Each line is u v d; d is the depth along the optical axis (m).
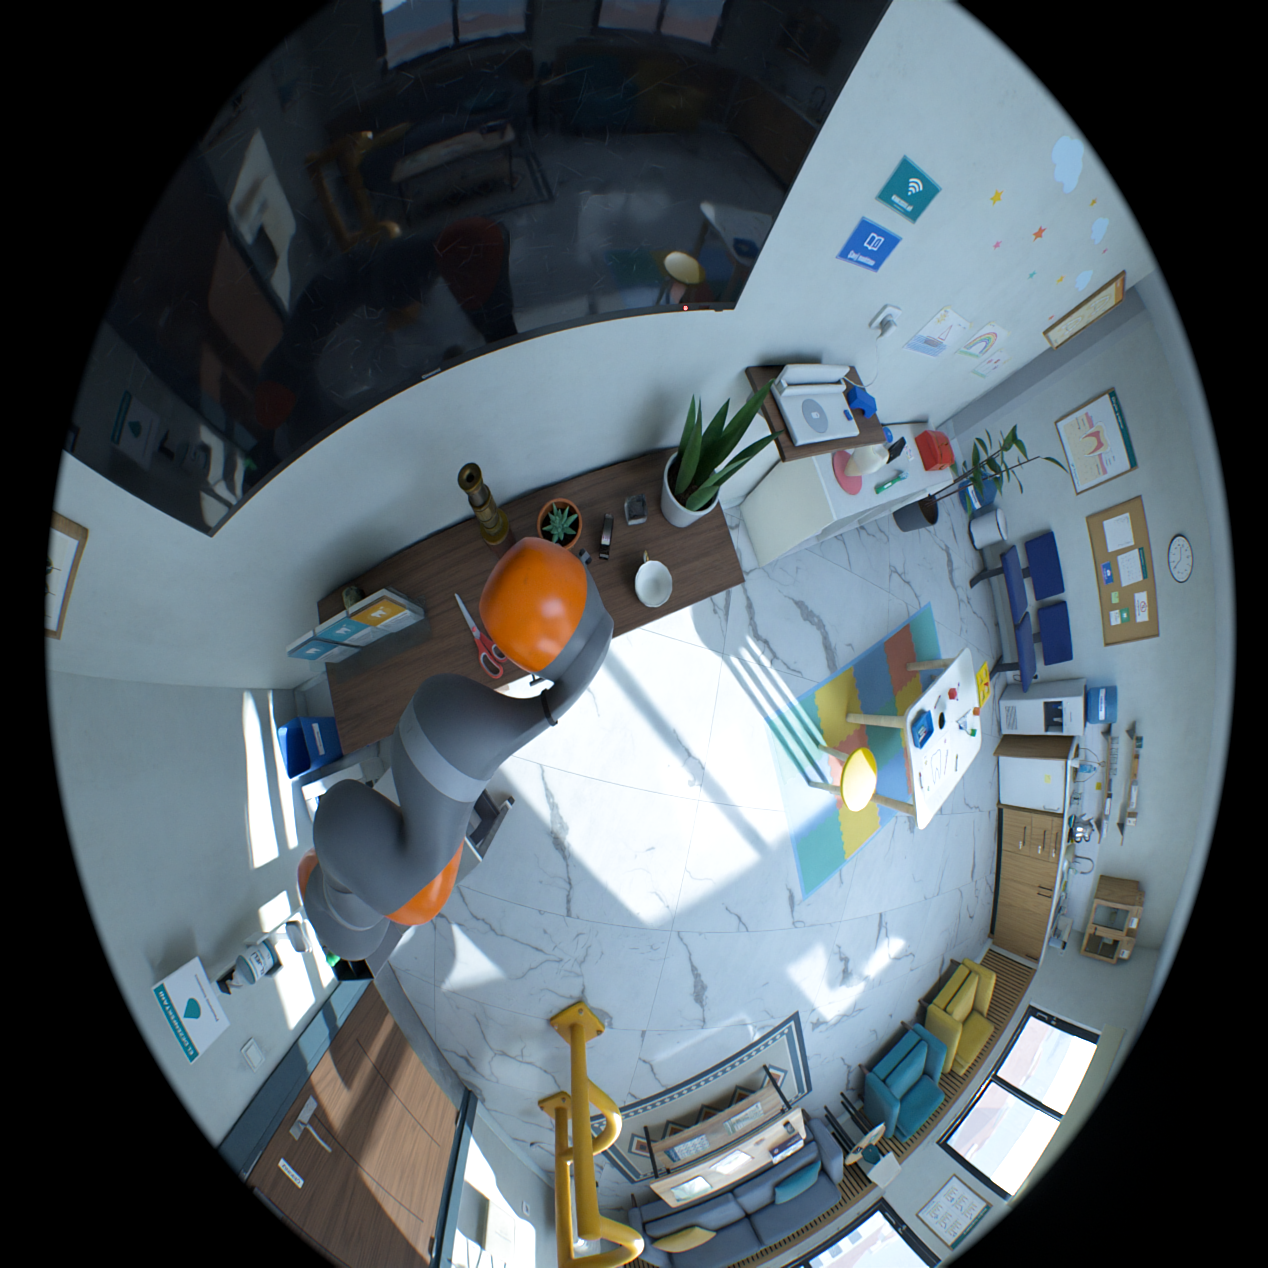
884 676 1.893
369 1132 0.425
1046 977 1.008
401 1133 0.558
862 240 0.391
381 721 0.751
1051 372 1.096
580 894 1.462
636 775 1.569
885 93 0.120
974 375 0.972
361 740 0.732
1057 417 1.191
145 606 0.209
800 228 0.376
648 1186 1.205
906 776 1.873
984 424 1.963
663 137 0.196
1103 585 1.073
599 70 0.120
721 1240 0.714
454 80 0.086
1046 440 1.374
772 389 0.719
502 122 0.140
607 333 0.517
